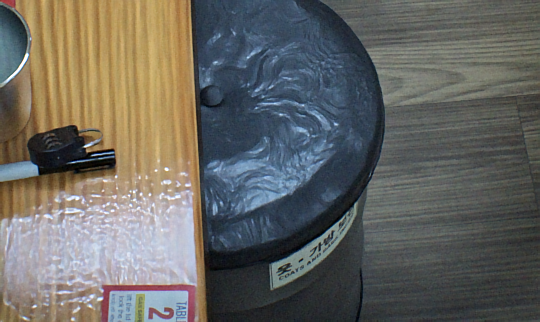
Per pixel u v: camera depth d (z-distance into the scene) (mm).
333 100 1299
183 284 897
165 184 944
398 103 1820
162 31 1024
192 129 972
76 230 926
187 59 1008
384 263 1678
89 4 1043
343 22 1374
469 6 1911
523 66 1845
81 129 967
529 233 1691
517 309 1629
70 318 886
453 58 1859
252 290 1327
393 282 1662
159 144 964
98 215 932
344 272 1449
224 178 1253
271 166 1258
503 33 1880
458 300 1641
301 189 1245
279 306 1378
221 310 1351
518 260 1669
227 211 1234
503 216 1708
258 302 1350
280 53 1334
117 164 956
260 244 1229
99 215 932
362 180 1275
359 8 1920
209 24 1360
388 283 1661
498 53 1860
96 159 947
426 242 1693
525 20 1891
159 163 955
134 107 984
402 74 1848
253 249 1230
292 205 1239
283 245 1237
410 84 1838
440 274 1664
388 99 1825
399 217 1716
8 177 944
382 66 1858
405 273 1668
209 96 1310
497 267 1665
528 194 1725
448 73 1845
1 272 908
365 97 1309
